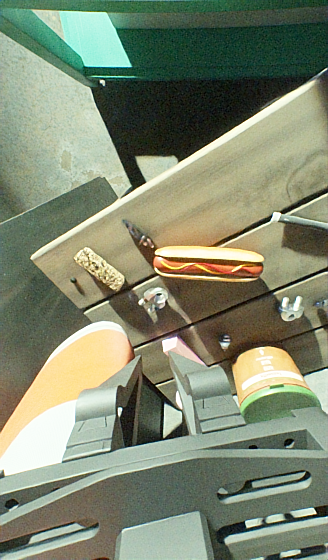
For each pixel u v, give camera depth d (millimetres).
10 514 71
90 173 893
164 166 880
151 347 427
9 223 383
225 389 115
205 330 404
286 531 81
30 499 86
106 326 319
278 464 76
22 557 72
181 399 153
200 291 361
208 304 374
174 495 74
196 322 399
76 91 766
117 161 871
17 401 280
